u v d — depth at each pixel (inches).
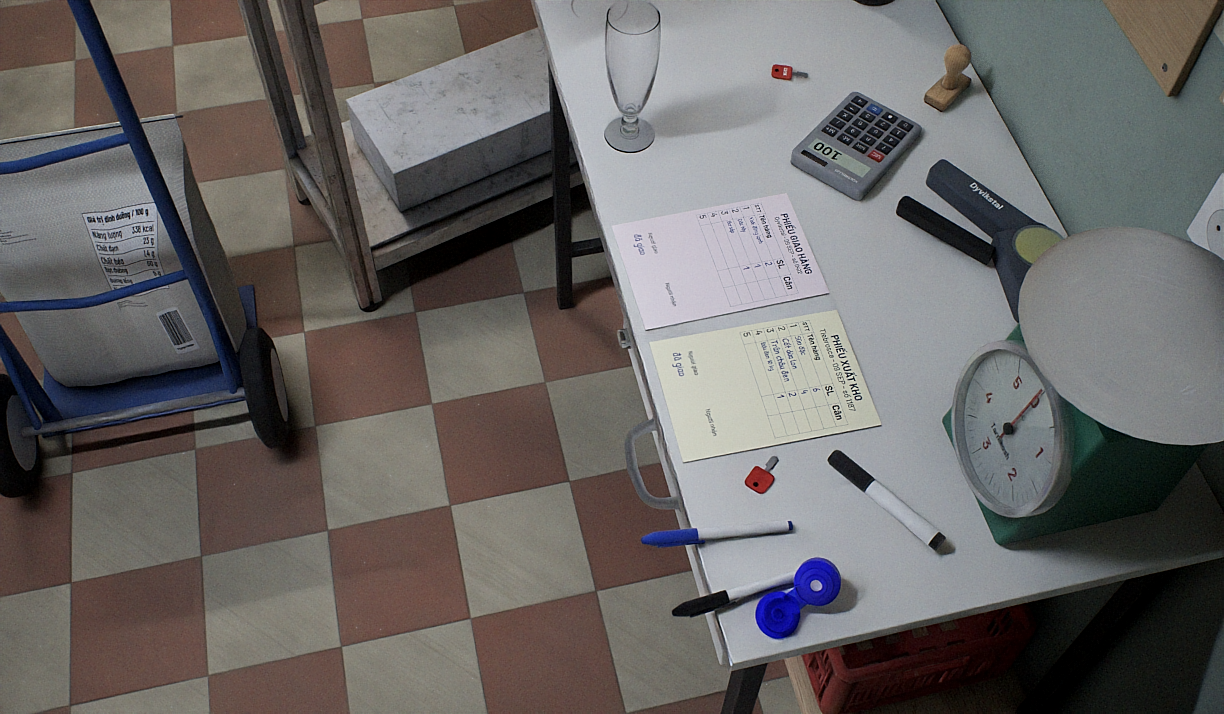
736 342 52.19
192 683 74.18
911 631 69.31
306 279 91.20
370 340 88.31
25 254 74.23
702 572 46.59
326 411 84.94
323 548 79.24
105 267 76.29
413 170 84.76
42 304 72.40
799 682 68.03
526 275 91.84
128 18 106.41
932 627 69.47
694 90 60.67
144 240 75.54
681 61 61.79
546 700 74.06
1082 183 54.23
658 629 76.70
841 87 61.01
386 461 82.86
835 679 62.54
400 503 81.14
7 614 76.34
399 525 80.28
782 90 60.80
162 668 74.65
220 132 99.23
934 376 51.60
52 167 72.18
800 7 64.22
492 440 83.94
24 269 74.69
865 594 46.11
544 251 93.16
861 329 52.86
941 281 54.40
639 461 83.27
